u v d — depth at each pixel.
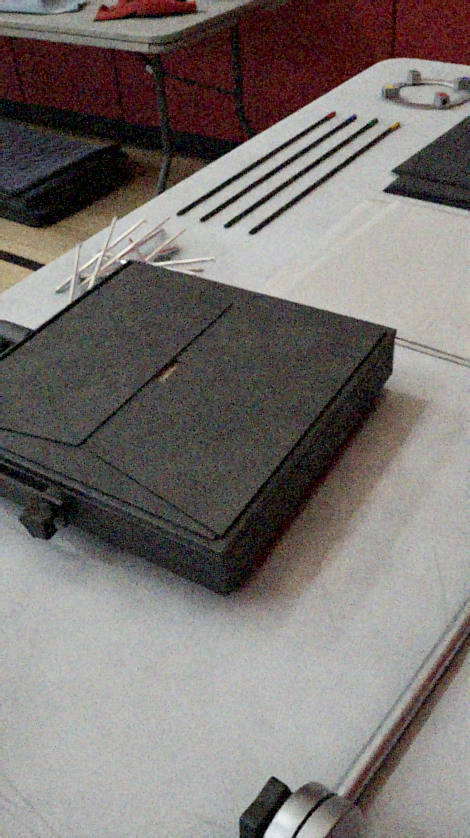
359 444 0.707
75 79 3.231
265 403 0.643
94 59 3.111
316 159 1.191
